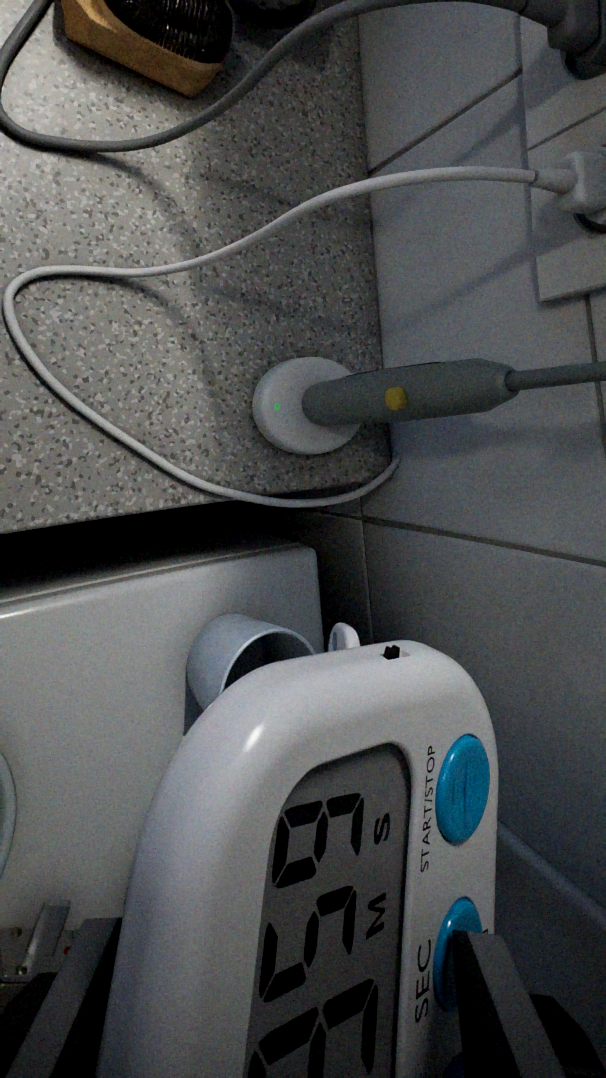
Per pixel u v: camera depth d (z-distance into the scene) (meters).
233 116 0.418
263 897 0.084
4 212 0.346
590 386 0.316
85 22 0.358
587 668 0.325
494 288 0.366
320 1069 0.094
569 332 0.325
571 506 0.327
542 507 0.341
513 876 0.374
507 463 0.360
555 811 0.347
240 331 0.402
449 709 0.109
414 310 0.425
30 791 0.333
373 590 0.473
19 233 0.348
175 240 0.389
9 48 0.353
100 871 0.344
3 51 0.352
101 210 0.370
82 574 0.396
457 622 0.399
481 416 0.375
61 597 0.349
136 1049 0.078
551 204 0.322
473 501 0.383
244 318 0.405
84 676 0.348
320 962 0.094
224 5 0.381
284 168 0.432
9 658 0.333
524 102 0.337
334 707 0.092
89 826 0.343
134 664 0.360
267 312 0.413
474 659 0.388
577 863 0.339
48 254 0.354
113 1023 0.081
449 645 0.406
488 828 0.117
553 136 0.323
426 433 0.417
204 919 0.079
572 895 0.317
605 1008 0.334
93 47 0.370
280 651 0.376
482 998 0.093
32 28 0.366
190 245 0.393
